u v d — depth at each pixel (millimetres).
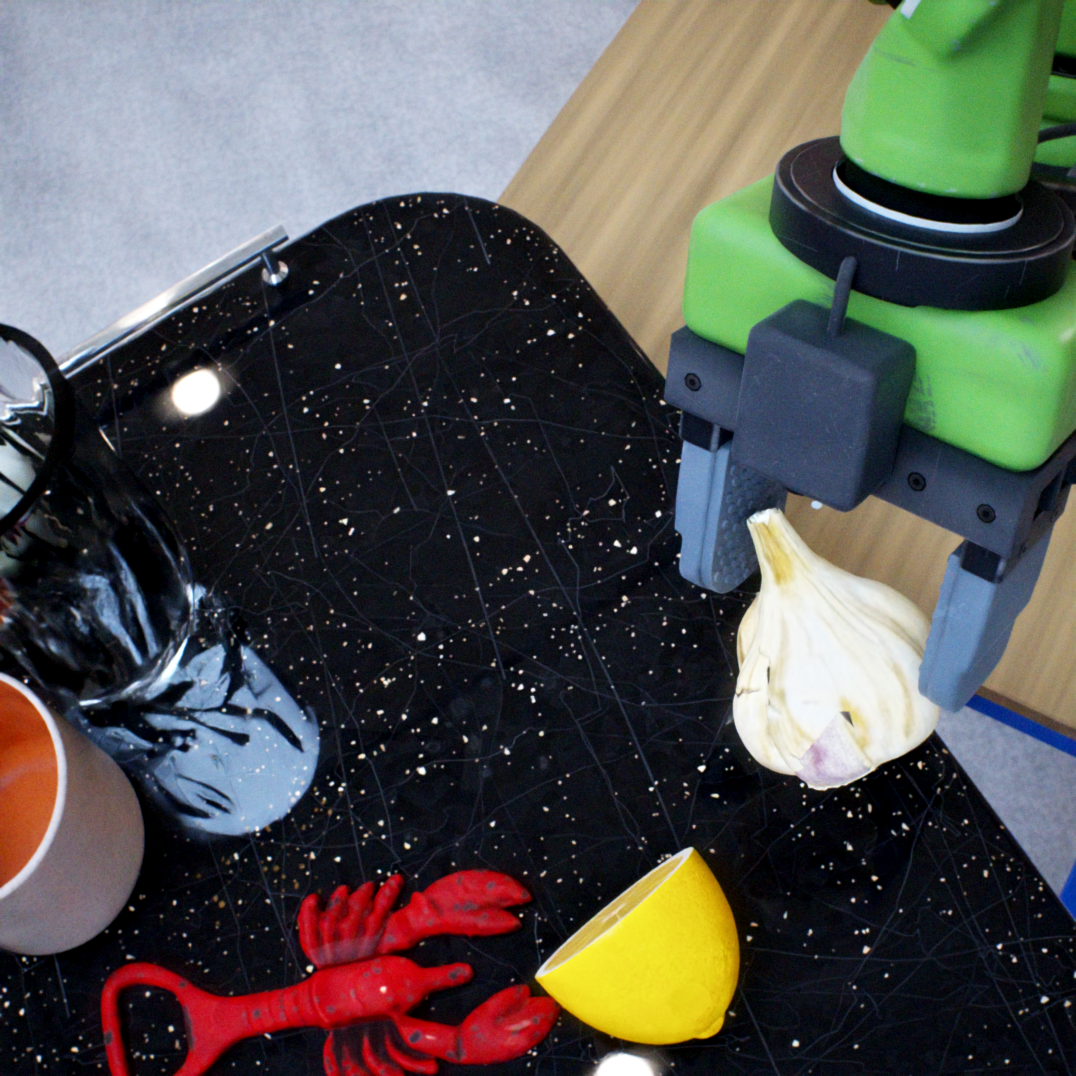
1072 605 694
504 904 504
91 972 508
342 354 595
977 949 493
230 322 605
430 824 522
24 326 1826
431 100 1908
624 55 835
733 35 836
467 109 1898
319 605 555
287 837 523
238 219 1859
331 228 619
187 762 536
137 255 1851
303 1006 491
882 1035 484
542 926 506
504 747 530
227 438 584
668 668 537
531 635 545
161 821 528
